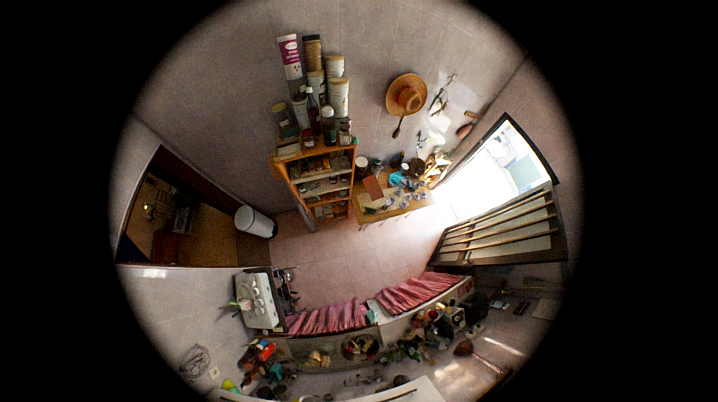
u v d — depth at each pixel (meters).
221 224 2.072
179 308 0.315
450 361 0.460
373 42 0.381
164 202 1.577
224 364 0.353
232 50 0.238
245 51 0.273
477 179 2.610
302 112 0.658
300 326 1.129
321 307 1.658
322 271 1.881
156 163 0.408
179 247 1.767
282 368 0.676
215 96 0.393
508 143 2.447
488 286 1.109
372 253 1.991
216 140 0.648
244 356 0.554
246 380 0.373
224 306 0.690
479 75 0.465
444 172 1.765
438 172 1.805
